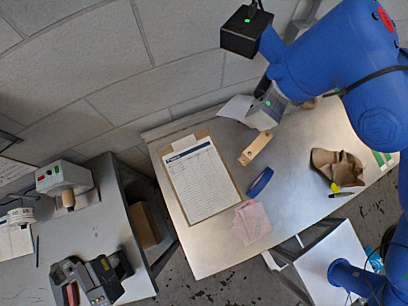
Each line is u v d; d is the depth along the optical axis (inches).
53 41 10.15
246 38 7.35
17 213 19.65
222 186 27.19
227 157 28.60
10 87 11.06
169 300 49.79
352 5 4.33
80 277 15.80
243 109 15.23
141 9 11.25
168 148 28.89
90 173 26.64
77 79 14.22
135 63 15.79
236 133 29.73
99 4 9.58
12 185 23.94
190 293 50.60
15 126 14.68
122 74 16.29
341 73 5.74
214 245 24.85
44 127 17.16
